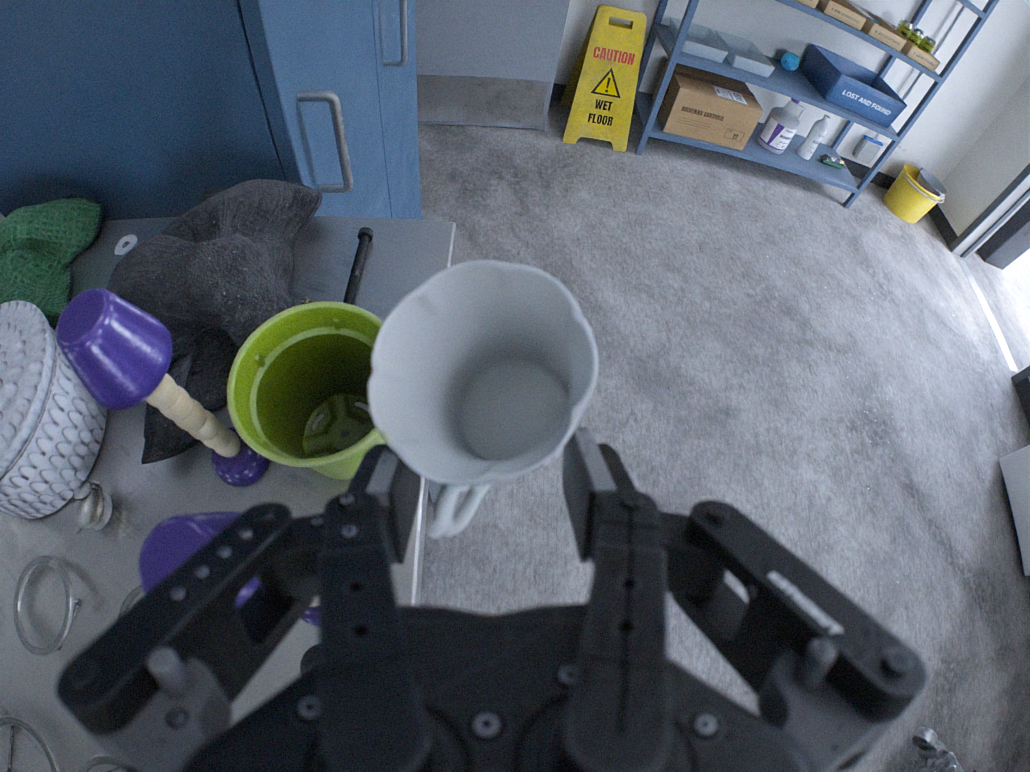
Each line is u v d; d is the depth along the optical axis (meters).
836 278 1.792
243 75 0.278
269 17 0.249
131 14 0.209
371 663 0.051
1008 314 2.030
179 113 0.297
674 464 1.285
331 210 0.476
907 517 1.287
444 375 0.153
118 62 0.240
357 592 0.063
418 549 0.268
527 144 1.896
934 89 1.366
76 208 0.313
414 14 0.695
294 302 0.336
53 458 0.211
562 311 0.124
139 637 0.051
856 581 1.165
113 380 0.141
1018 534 1.245
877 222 2.110
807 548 1.204
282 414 0.259
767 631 0.070
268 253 0.304
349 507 0.090
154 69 0.255
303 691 0.051
